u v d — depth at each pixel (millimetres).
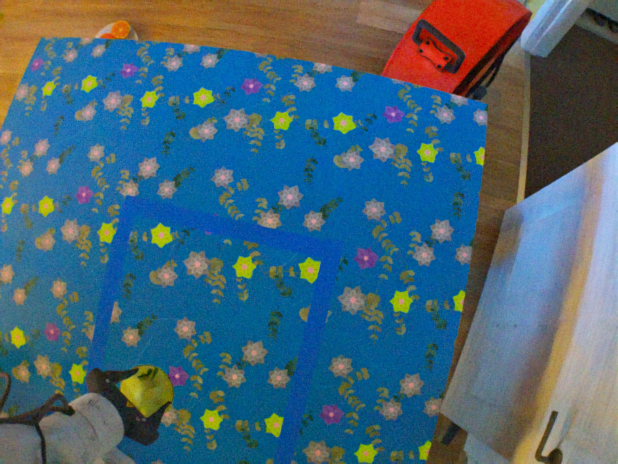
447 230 982
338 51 2007
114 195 988
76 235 971
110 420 459
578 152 1941
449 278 963
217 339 936
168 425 900
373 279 962
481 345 1580
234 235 975
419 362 931
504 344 1387
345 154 1009
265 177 998
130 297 948
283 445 897
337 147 1012
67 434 389
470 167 1008
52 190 990
